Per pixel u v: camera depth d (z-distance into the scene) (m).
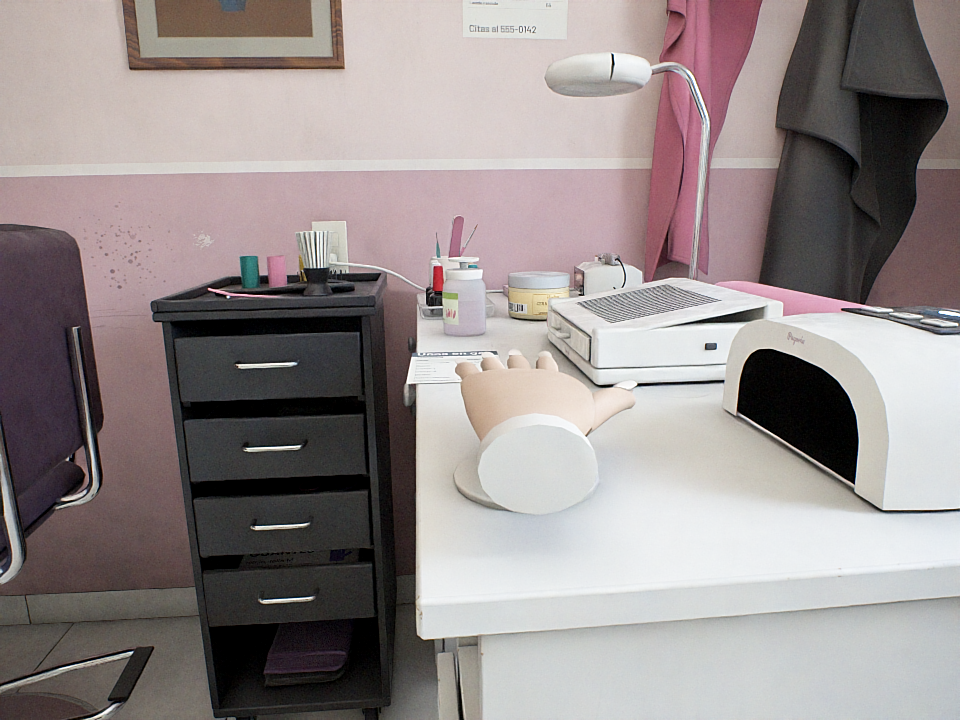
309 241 1.049
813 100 1.285
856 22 1.235
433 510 0.379
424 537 0.348
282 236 1.358
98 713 0.921
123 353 1.380
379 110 1.321
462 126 1.343
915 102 1.289
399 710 1.229
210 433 0.991
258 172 1.326
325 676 1.170
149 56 1.253
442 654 0.618
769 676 0.329
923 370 0.367
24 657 1.380
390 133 1.333
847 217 1.335
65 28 1.234
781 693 0.332
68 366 0.987
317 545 1.047
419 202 1.369
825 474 0.421
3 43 1.229
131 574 1.491
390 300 1.408
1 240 0.840
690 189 1.300
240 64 1.263
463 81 1.324
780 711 0.335
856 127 1.270
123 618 1.512
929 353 0.378
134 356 1.383
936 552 0.322
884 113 1.371
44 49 1.239
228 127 1.302
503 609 0.295
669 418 0.540
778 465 0.437
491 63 1.321
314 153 1.328
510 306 1.052
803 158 1.328
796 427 0.494
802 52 1.325
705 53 1.266
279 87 1.294
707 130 0.961
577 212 1.404
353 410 1.352
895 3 1.207
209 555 1.034
